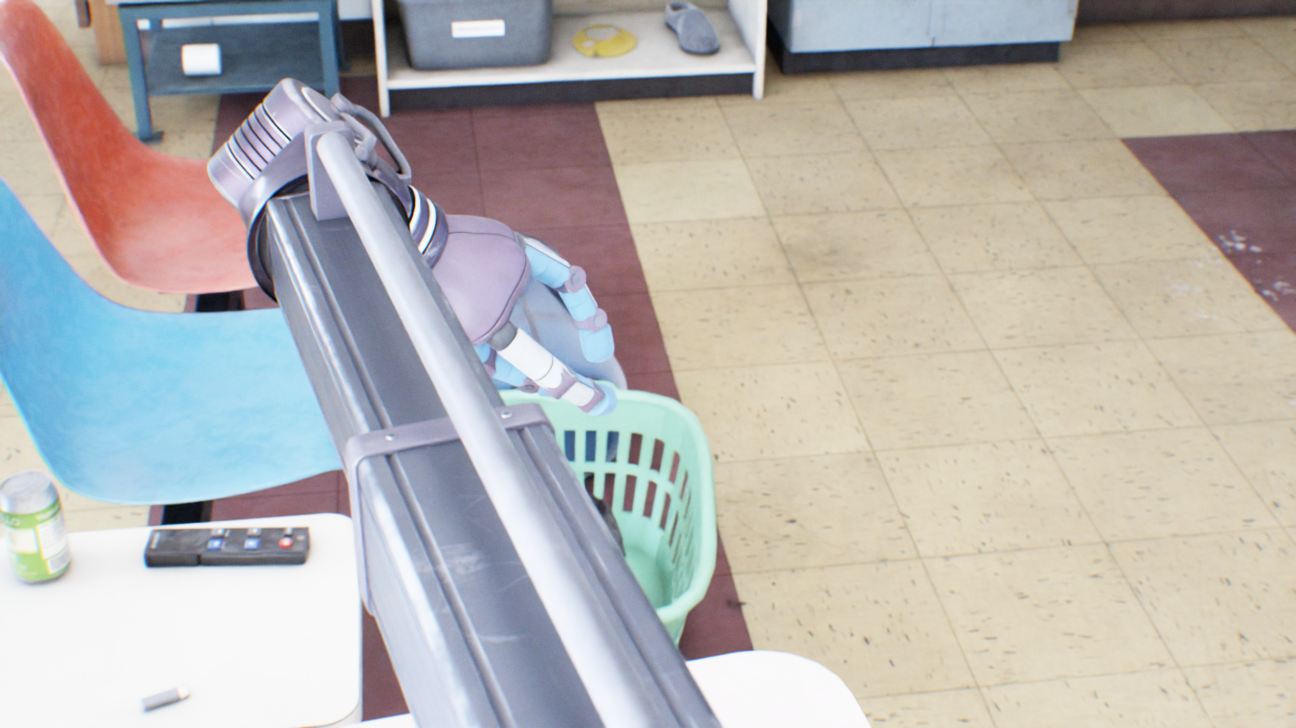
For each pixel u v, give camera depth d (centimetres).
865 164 407.6
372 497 64.9
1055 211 387.5
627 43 446.4
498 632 57.9
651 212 385.0
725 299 351.8
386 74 428.8
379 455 66.7
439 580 60.3
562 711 54.7
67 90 274.3
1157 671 257.1
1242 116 434.2
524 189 394.3
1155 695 252.6
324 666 188.7
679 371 328.0
